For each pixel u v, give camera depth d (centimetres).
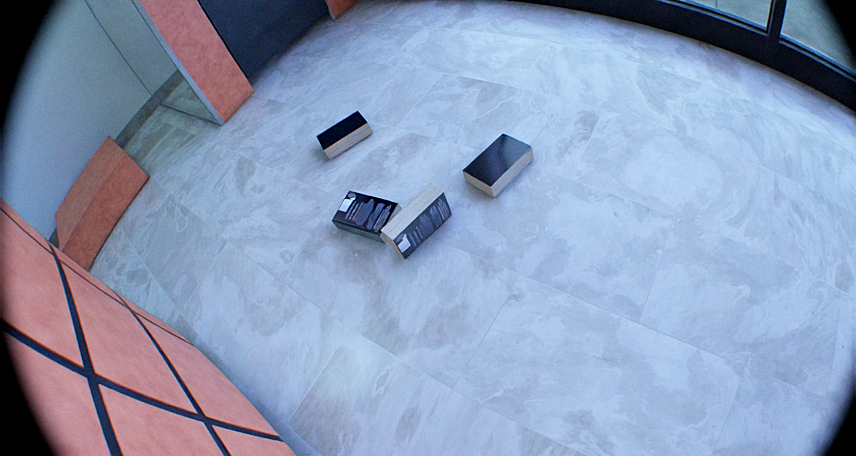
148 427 39.4
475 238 104.6
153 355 60.8
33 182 150.6
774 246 79.4
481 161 111.9
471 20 164.7
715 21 114.7
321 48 185.1
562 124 118.4
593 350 81.8
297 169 137.0
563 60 135.2
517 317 90.6
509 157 109.7
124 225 156.4
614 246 93.5
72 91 158.9
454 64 147.8
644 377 75.1
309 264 113.2
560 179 107.8
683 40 129.1
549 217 102.4
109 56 174.0
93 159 171.7
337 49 179.4
